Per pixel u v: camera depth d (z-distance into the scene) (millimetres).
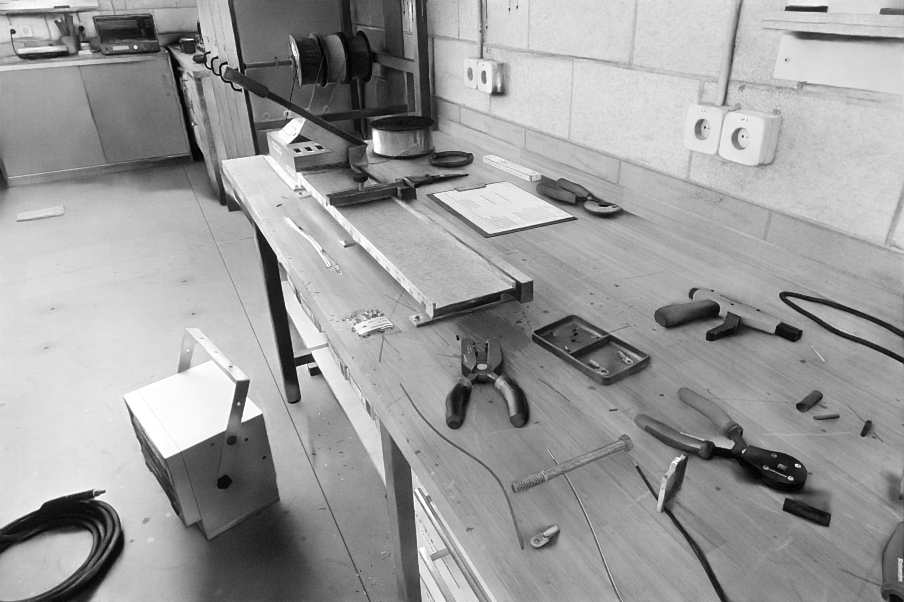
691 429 719
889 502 614
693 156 1212
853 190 948
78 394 2324
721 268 1103
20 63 4471
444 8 1977
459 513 615
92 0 4974
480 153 1859
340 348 932
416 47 2070
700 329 918
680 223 1241
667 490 599
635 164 1361
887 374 806
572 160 1561
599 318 954
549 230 1287
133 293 3075
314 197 1521
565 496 631
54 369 2480
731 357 850
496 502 626
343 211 1305
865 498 619
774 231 1088
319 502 1814
